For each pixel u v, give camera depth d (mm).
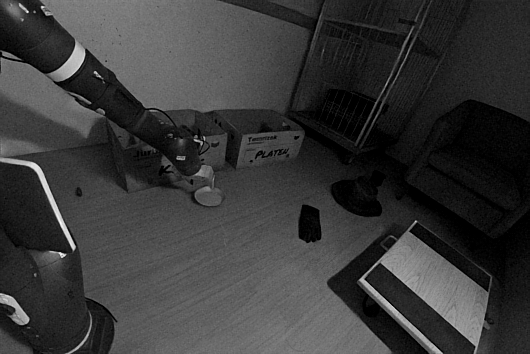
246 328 617
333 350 607
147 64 1128
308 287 772
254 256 835
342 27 1616
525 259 919
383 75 1983
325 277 821
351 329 670
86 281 611
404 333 682
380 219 1205
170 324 579
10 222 241
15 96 837
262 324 635
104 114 481
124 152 828
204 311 631
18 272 271
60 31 304
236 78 1510
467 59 1450
